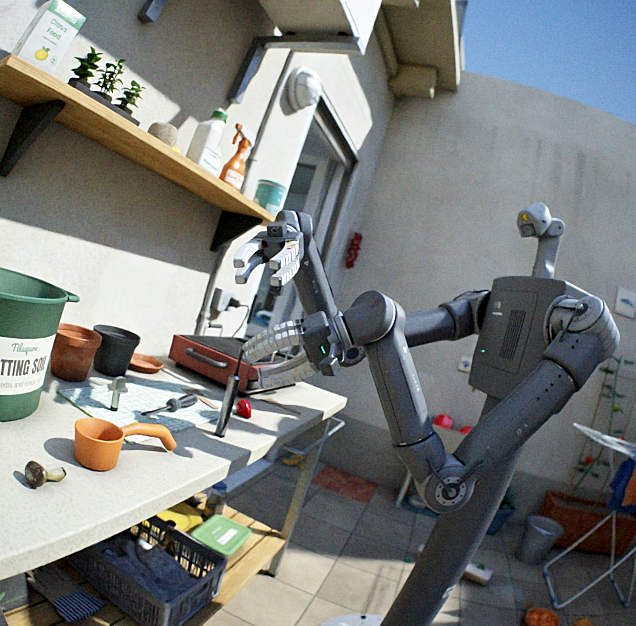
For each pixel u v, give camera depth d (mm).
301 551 1691
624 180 2302
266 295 6626
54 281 811
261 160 1499
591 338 646
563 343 676
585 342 649
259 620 1132
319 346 705
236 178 1175
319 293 926
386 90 2691
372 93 2430
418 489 697
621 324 2284
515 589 1541
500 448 651
